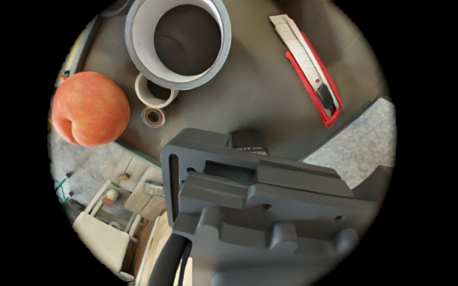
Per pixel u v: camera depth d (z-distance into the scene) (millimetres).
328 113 193
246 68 174
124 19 145
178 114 200
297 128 212
